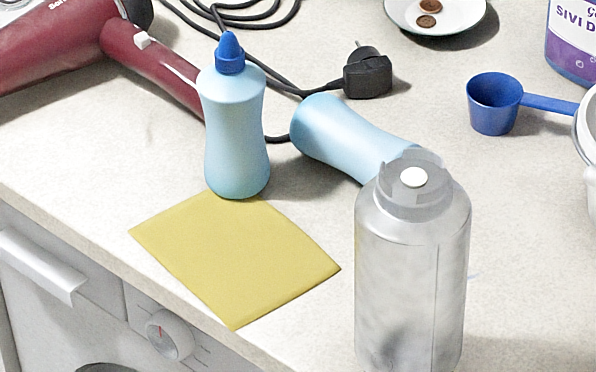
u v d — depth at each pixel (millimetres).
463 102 1504
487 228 1372
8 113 1514
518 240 1359
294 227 1379
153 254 1359
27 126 1498
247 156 1374
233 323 1295
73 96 1530
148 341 1523
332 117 1403
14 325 1735
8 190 1440
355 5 1629
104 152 1465
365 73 1489
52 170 1449
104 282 1508
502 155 1444
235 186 1390
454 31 1560
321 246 1362
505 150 1449
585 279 1321
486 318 1292
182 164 1449
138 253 1363
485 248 1353
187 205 1405
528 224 1374
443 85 1524
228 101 1324
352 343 1276
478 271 1333
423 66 1548
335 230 1377
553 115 1485
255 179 1393
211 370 1456
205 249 1362
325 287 1325
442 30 1578
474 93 1477
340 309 1305
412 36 1585
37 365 1754
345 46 1576
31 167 1453
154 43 1496
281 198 1410
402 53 1565
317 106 1412
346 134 1391
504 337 1275
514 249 1351
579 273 1327
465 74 1536
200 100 1458
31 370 1774
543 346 1266
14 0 1998
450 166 1435
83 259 1512
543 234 1364
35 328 1698
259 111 1354
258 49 1577
